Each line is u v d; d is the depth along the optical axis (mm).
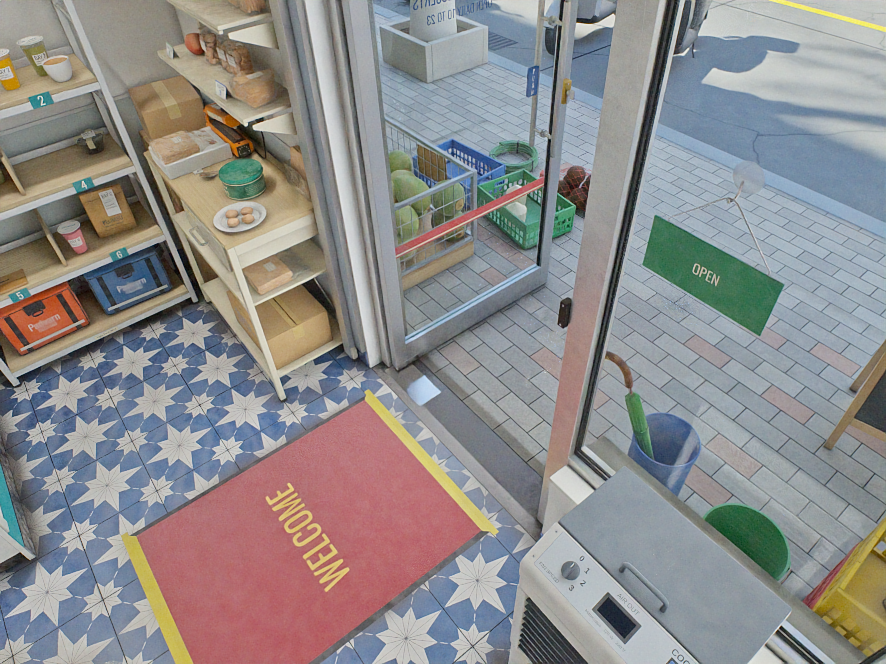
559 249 3315
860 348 2733
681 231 1079
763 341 2784
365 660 1876
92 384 2723
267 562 2106
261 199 2207
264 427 2526
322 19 1713
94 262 2644
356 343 2669
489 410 2554
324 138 1952
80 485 2351
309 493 2295
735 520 1986
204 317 3017
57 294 2674
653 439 2020
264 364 2603
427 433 2480
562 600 1203
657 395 2581
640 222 3470
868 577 1615
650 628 1120
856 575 1621
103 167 2479
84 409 2622
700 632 1102
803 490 2239
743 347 2762
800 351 2732
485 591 2018
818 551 2072
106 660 1892
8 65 2143
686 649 1085
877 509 2173
